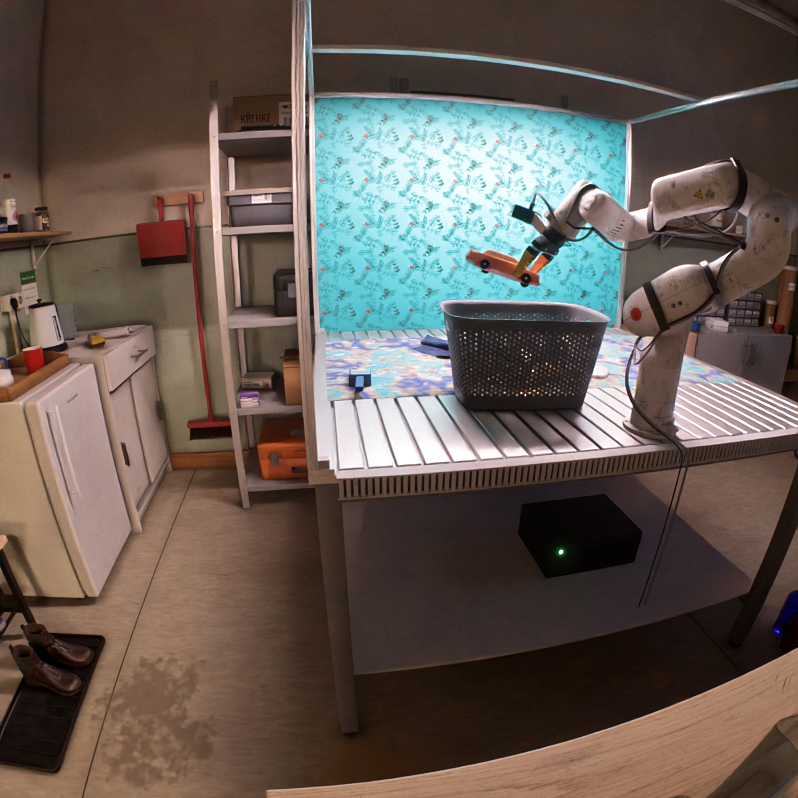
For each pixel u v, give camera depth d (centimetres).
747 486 235.6
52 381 150.6
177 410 256.6
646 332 86.9
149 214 219.3
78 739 103.7
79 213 211.7
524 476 88.3
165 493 240.9
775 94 241.8
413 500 194.4
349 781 102.6
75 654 129.0
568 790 31.2
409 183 183.2
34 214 178.9
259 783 100.4
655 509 180.5
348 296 195.9
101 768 96.7
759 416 107.0
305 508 231.3
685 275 76.3
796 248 285.6
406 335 197.1
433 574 150.6
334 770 105.6
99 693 120.9
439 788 32.5
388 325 202.3
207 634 151.0
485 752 110.2
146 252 218.8
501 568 152.3
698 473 254.0
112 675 128.6
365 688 132.7
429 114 174.2
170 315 238.8
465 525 176.8
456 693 130.3
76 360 174.8
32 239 196.5
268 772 103.8
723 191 68.3
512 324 102.3
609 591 137.8
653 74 229.9
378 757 109.8
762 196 70.7
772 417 106.1
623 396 122.1
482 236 194.3
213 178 178.0
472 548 163.3
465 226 192.0
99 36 180.8
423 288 198.8
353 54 207.9
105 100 194.3
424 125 175.6
